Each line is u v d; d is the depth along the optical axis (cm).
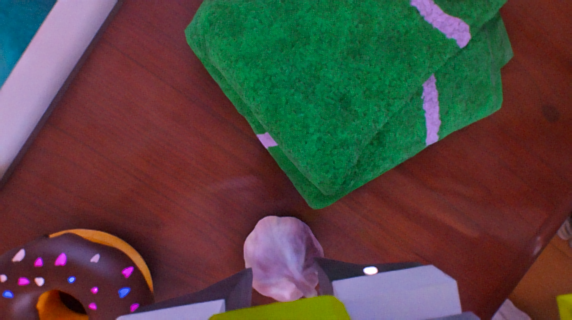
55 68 14.2
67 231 14.9
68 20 13.9
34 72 14.0
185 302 8.5
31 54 13.9
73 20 14.0
